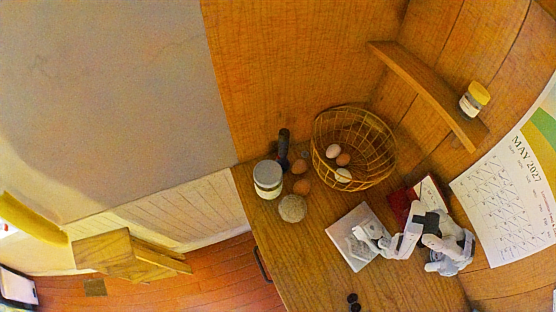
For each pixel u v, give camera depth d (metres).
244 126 0.447
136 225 0.643
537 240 0.114
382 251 0.383
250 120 0.440
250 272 1.120
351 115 0.613
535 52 0.095
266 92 0.393
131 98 0.282
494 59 0.190
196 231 0.959
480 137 0.233
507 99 0.189
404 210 0.470
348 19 0.317
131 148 0.364
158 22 0.214
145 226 0.681
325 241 0.444
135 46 0.221
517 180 0.186
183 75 0.304
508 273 0.176
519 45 0.125
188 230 0.902
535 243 0.117
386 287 0.367
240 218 1.056
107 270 0.655
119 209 0.503
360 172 0.555
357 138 0.626
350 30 0.341
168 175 0.497
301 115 0.504
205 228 0.972
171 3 0.202
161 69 0.275
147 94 0.295
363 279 0.385
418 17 0.313
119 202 0.483
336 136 0.628
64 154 0.262
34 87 0.136
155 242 0.875
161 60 0.263
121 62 0.226
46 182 0.264
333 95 0.492
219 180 0.634
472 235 0.214
